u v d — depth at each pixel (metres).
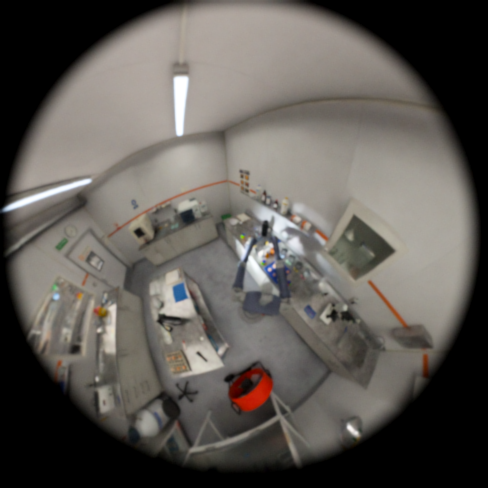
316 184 0.808
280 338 1.114
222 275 2.222
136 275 1.931
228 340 1.160
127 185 1.129
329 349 0.359
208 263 2.460
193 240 2.552
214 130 1.464
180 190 2.130
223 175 2.528
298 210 1.197
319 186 0.787
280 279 0.874
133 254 2.036
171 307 0.925
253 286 2.008
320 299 0.900
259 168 1.466
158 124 0.480
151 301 0.908
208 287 1.996
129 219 1.549
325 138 0.431
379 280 0.295
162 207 1.961
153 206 1.888
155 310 0.826
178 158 1.598
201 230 2.519
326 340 0.463
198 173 2.127
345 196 0.563
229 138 1.658
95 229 0.735
